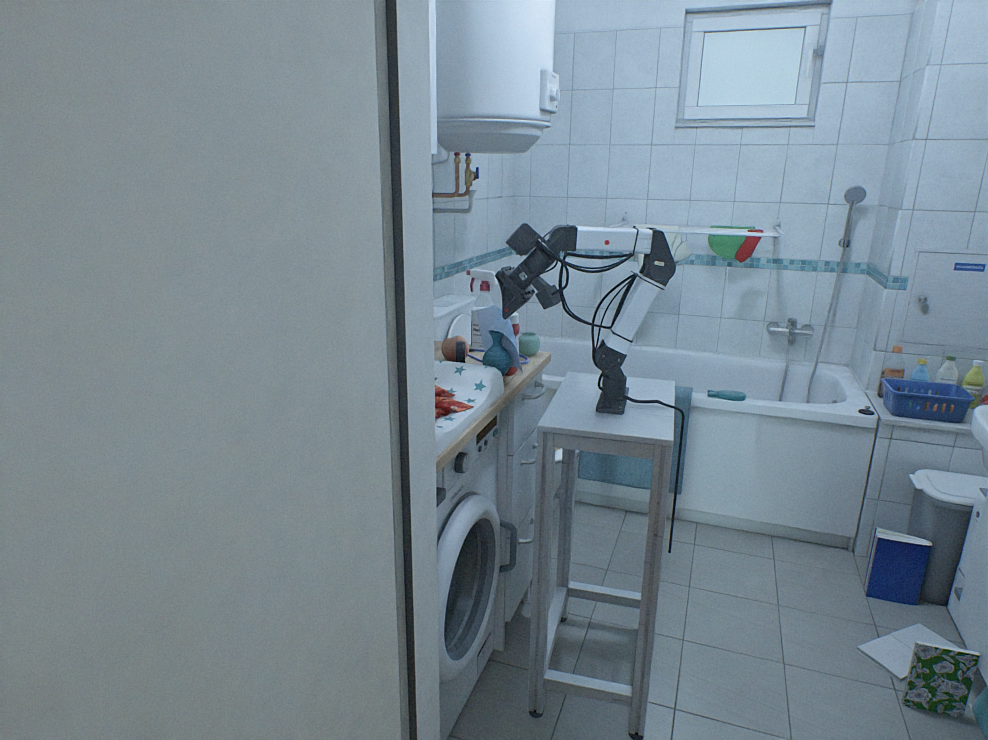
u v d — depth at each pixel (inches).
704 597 90.54
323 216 29.83
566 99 125.33
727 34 116.30
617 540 104.38
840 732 68.80
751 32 114.99
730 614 87.09
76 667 20.78
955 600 85.68
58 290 18.80
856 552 100.84
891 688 74.89
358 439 34.91
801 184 115.84
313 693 33.75
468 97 80.40
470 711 70.81
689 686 74.73
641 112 121.48
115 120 19.82
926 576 89.27
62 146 18.42
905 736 68.41
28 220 17.80
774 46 114.40
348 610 36.04
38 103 17.69
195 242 23.20
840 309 119.15
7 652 18.67
